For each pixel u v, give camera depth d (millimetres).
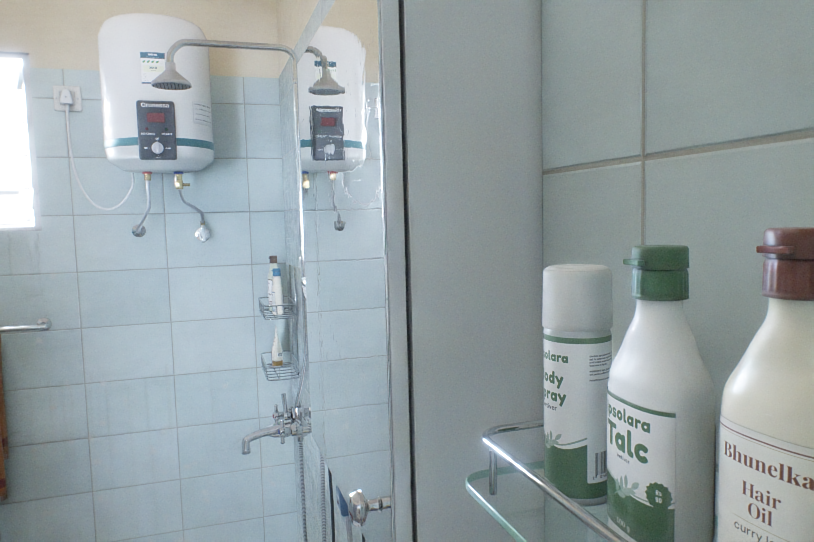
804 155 331
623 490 340
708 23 388
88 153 2220
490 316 578
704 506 317
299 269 2122
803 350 243
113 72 1950
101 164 2235
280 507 2524
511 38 564
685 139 411
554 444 407
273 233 2436
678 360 316
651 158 443
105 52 1961
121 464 2329
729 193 379
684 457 312
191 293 2360
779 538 249
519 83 570
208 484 2431
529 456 601
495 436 589
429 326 560
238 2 2340
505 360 586
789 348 247
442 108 549
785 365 248
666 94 425
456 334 569
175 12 2277
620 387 340
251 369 2449
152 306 2322
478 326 575
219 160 2356
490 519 594
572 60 529
